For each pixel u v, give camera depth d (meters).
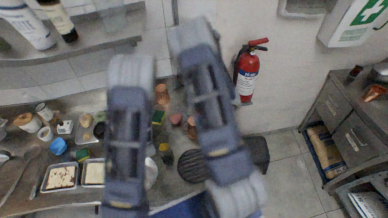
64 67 0.948
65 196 0.810
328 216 1.457
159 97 1.114
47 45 0.623
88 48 0.620
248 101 1.283
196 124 0.390
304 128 2.055
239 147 0.382
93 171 0.857
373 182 1.144
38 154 0.944
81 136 1.028
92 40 0.640
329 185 1.501
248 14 0.917
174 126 1.061
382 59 1.339
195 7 0.846
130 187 0.323
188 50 0.395
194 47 0.391
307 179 1.692
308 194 1.599
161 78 1.149
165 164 0.929
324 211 1.486
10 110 1.093
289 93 1.511
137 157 0.360
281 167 1.794
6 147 0.987
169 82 1.186
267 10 0.904
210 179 0.400
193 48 0.391
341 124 1.323
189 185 0.864
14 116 1.138
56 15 0.559
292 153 1.878
